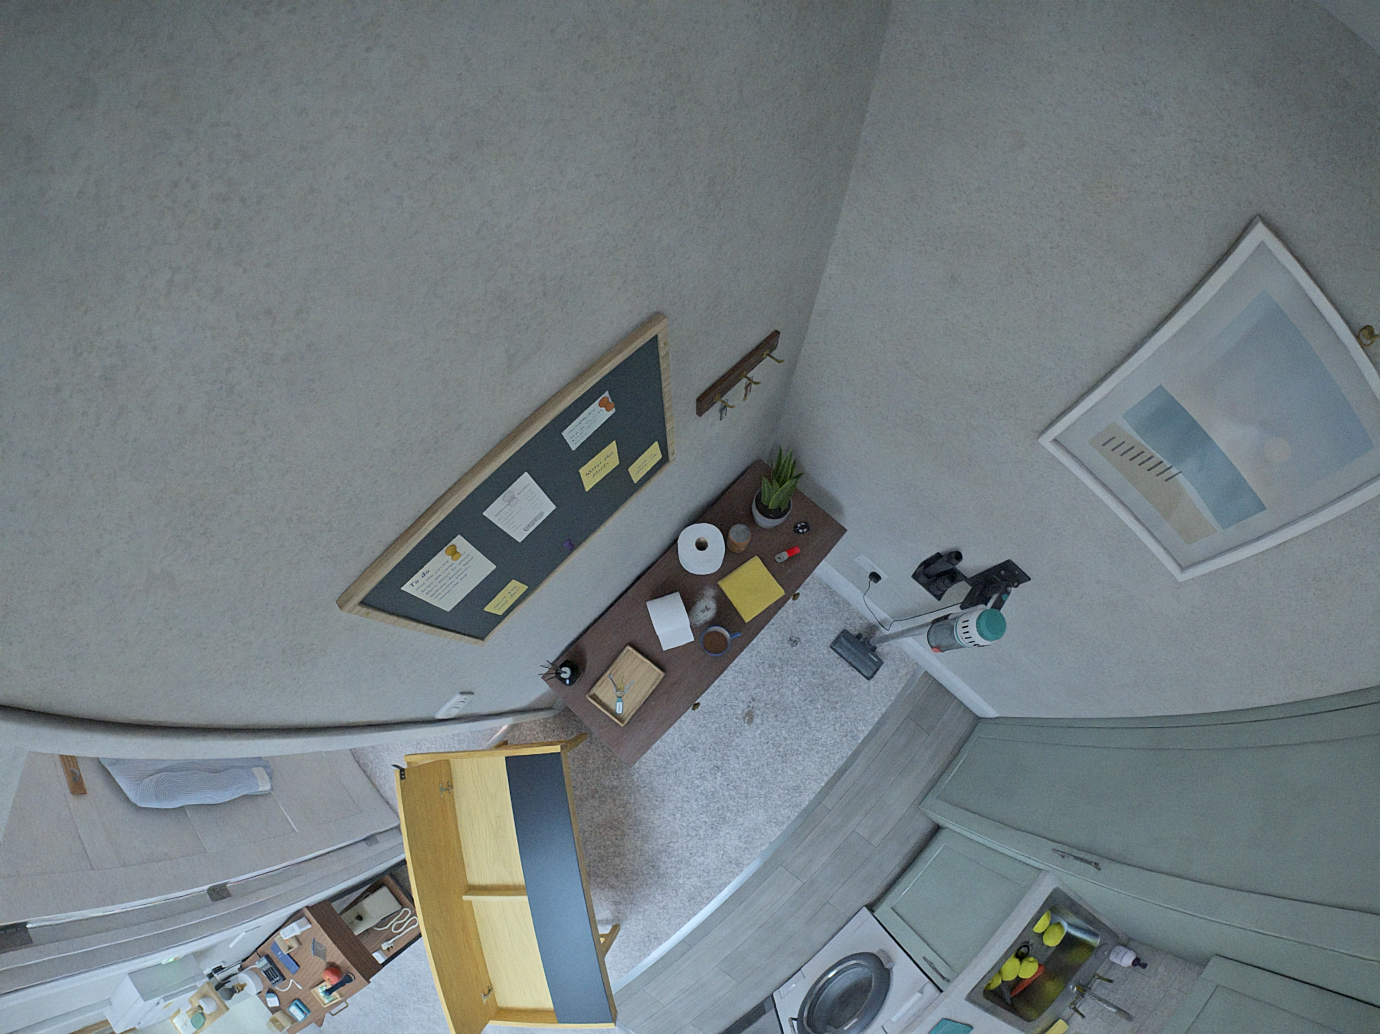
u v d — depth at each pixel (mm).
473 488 545
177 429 233
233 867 892
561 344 520
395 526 500
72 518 180
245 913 814
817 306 1048
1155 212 383
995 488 1019
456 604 704
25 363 110
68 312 124
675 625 1347
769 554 1486
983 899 1151
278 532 366
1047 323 649
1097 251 496
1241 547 524
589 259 456
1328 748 331
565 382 575
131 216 130
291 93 160
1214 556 593
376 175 242
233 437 277
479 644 863
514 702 1421
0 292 75
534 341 483
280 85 152
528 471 624
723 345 843
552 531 802
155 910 538
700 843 1841
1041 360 707
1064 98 370
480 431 514
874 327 968
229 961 860
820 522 1518
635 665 1372
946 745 1936
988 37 375
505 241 365
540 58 255
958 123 514
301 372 297
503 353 460
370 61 180
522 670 1254
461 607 724
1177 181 326
